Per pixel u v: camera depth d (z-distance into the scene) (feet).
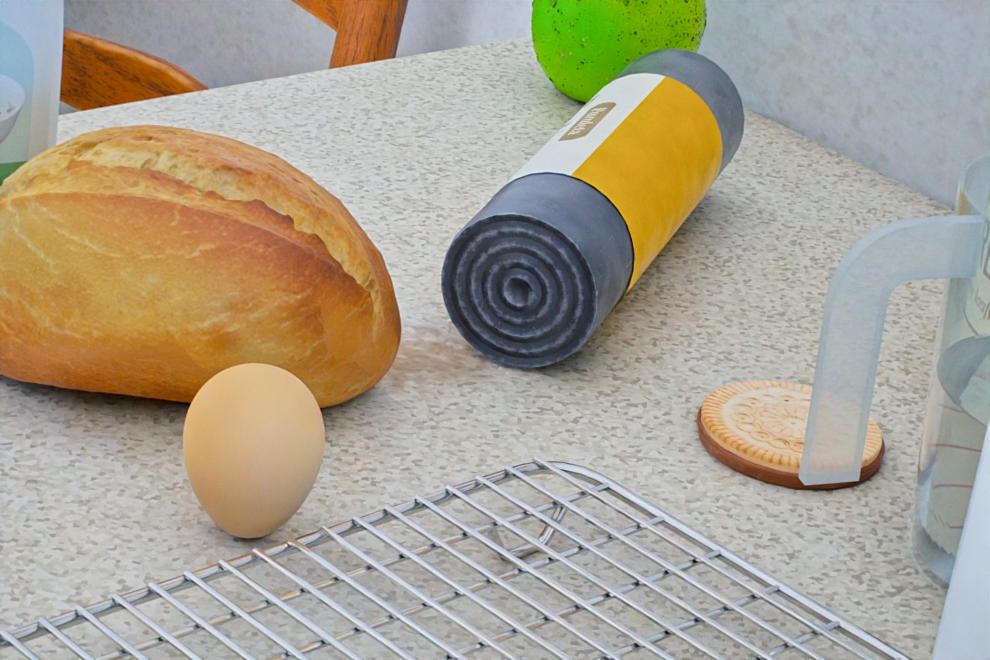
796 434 2.915
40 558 2.529
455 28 4.447
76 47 4.991
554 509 2.754
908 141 3.754
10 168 3.084
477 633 2.402
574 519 2.740
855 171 3.773
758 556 2.718
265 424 2.513
